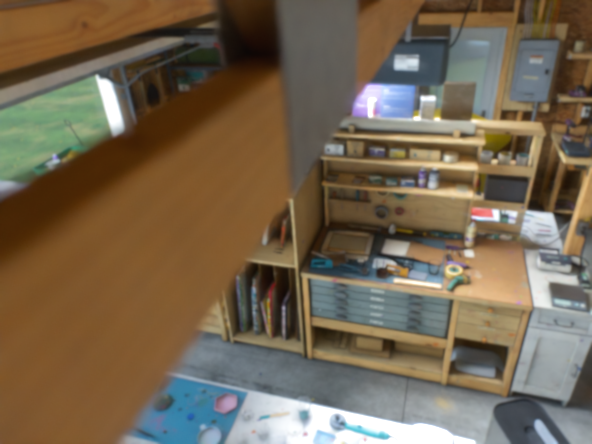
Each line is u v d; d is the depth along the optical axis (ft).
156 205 0.534
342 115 1.412
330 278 10.298
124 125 0.627
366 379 11.400
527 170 10.389
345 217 12.133
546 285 9.660
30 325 0.381
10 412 0.371
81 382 0.446
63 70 5.571
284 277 12.462
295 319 12.492
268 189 0.881
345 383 11.327
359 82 1.648
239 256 0.782
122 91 16.453
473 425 10.177
